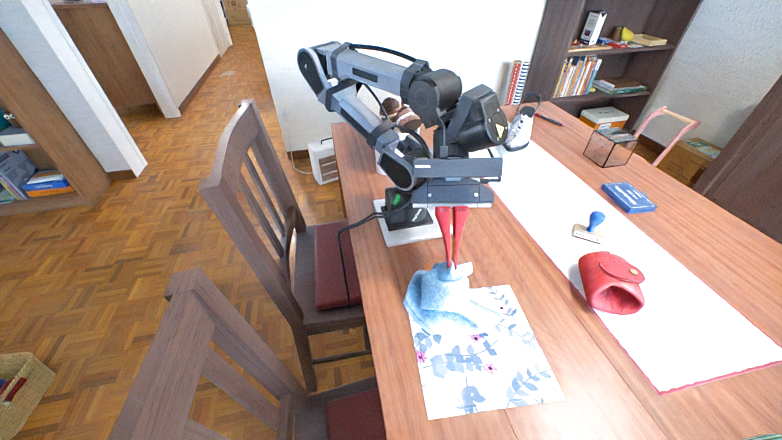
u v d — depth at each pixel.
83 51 2.614
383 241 0.644
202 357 0.371
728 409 0.406
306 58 0.588
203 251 1.654
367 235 0.657
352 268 0.939
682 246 0.625
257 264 0.651
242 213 0.588
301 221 1.069
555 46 2.001
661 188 0.772
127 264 1.591
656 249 0.618
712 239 0.638
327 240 1.029
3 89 1.513
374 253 0.619
